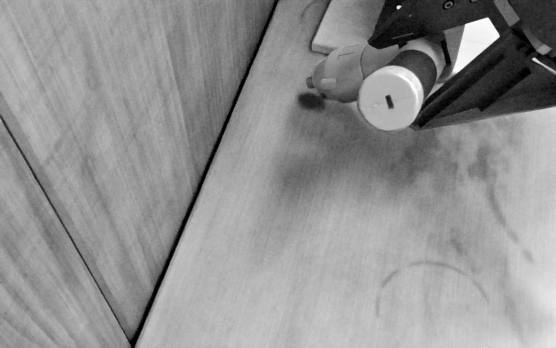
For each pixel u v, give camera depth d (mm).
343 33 569
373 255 446
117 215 368
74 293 334
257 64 565
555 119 517
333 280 435
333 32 570
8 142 249
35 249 286
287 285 434
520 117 520
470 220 462
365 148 504
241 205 474
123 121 349
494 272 436
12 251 268
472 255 444
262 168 495
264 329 415
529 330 411
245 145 509
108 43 313
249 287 434
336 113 528
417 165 493
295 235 457
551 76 378
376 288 431
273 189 483
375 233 457
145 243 424
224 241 456
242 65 580
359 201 474
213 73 496
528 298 424
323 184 484
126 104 349
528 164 491
